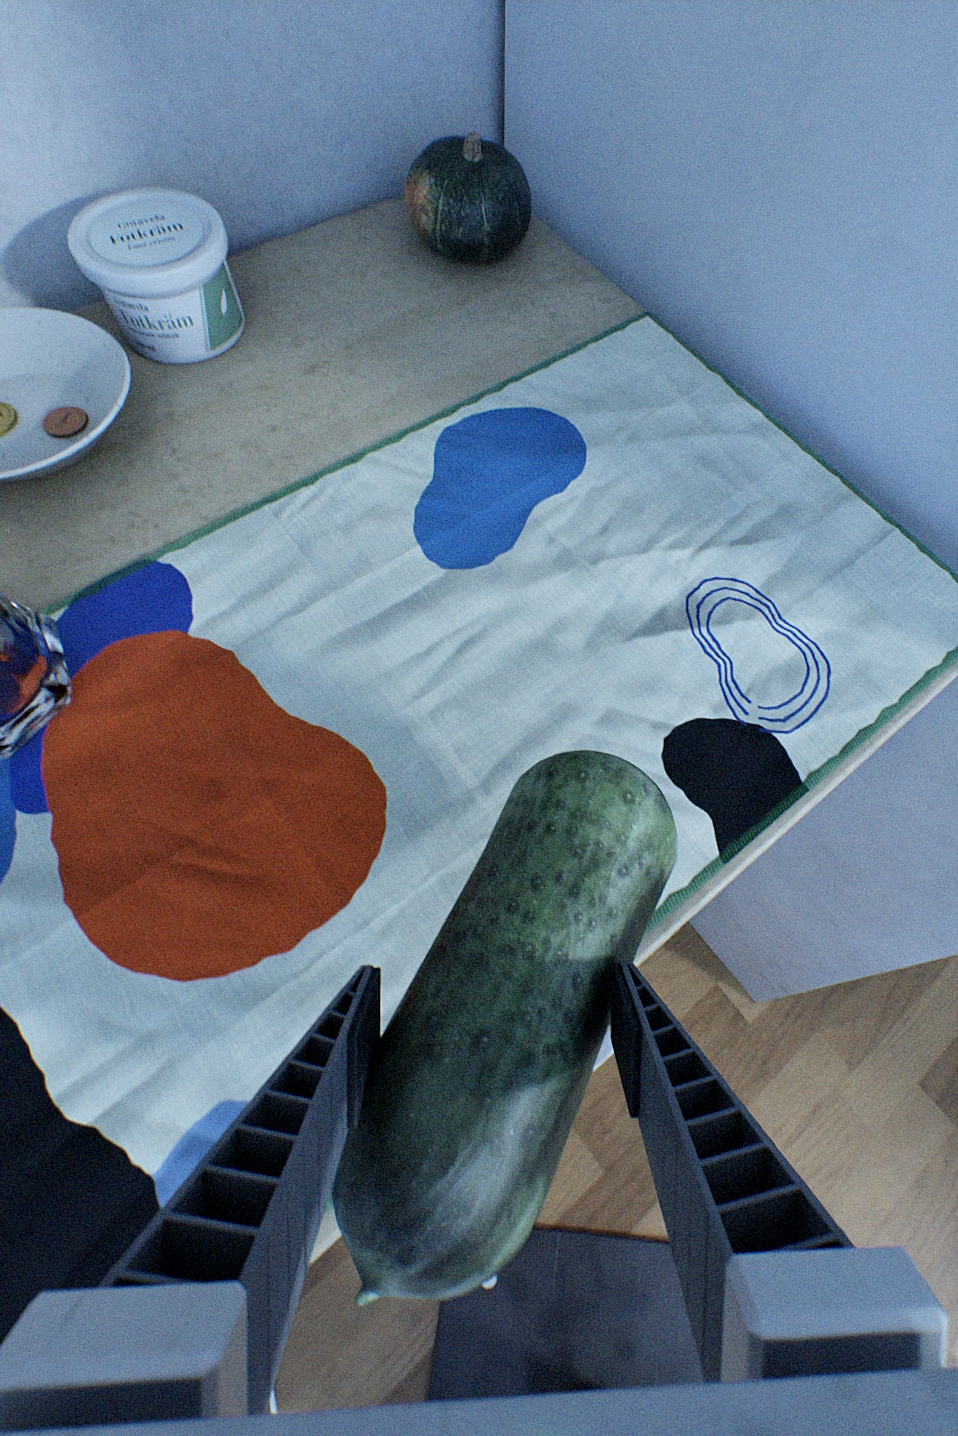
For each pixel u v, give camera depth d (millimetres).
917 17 276
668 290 448
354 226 453
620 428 391
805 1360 90
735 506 373
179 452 360
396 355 404
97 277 342
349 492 356
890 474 393
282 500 350
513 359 410
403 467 366
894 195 316
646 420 395
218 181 417
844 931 712
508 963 184
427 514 354
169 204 367
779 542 365
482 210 410
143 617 316
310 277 428
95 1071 238
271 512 347
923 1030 1038
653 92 383
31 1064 238
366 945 263
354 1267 863
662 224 425
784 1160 123
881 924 650
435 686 312
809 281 370
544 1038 178
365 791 289
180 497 347
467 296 432
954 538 383
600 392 403
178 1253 108
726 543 361
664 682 322
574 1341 840
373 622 324
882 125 305
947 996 1062
